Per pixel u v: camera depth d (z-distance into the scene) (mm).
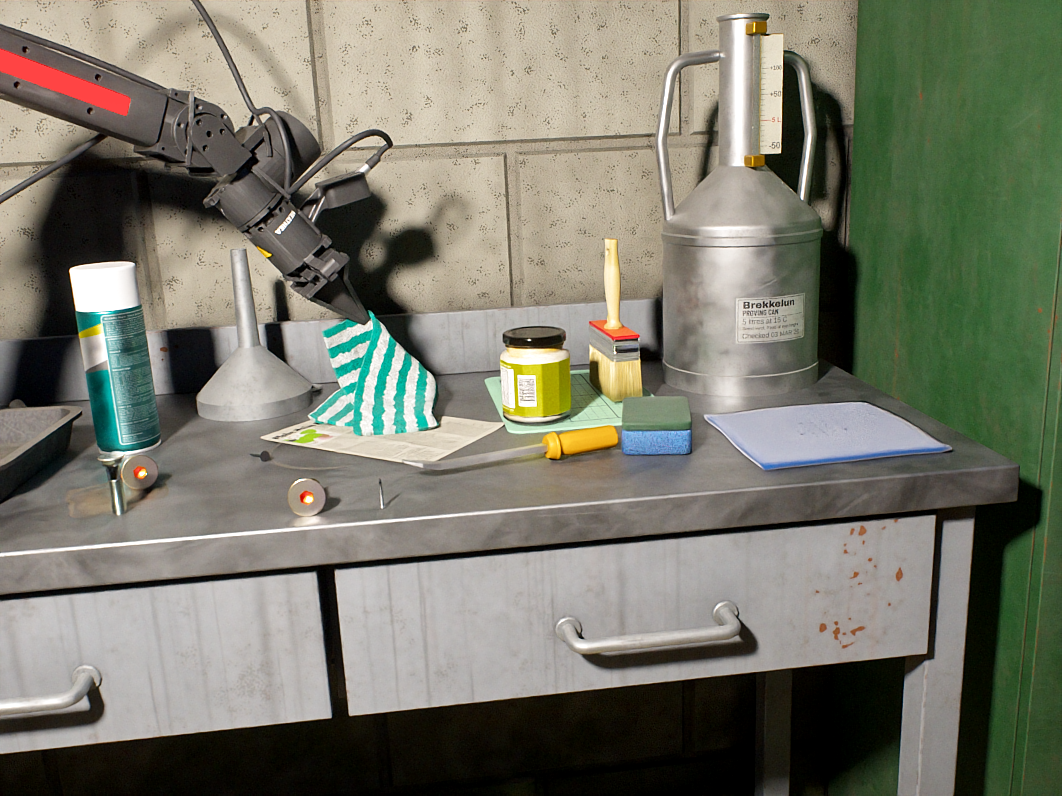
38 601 815
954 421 1104
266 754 1440
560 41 1248
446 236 1289
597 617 883
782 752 1462
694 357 1151
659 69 1271
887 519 896
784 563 894
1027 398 969
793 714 1536
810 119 1169
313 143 1027
